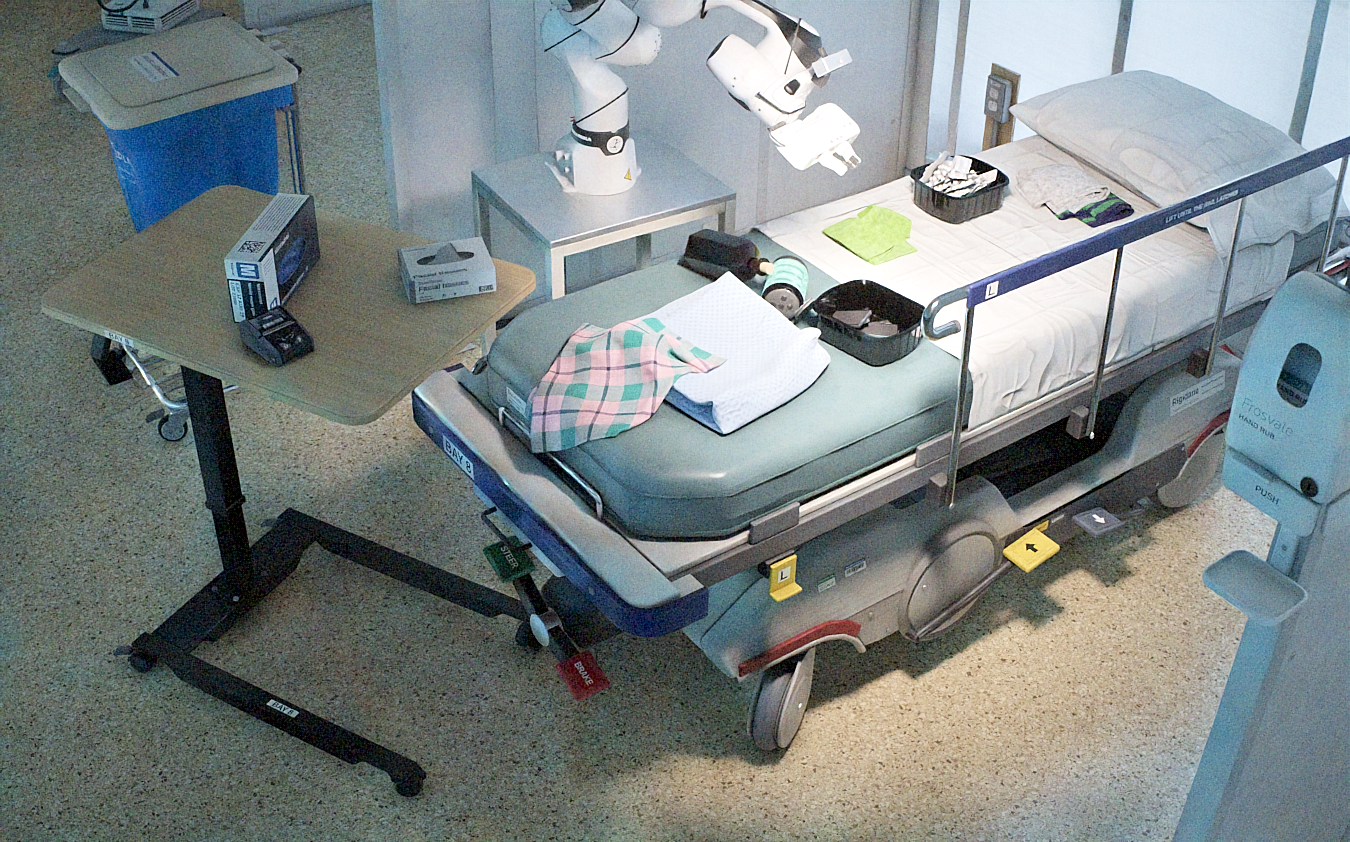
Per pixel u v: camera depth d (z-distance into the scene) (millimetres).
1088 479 3275
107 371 3810
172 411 3756
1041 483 3263
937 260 3077
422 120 3823
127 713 3073
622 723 3077
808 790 2934
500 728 3063
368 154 5142
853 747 3024
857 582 2926
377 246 2821
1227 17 3699
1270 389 1686
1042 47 4269
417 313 2633
